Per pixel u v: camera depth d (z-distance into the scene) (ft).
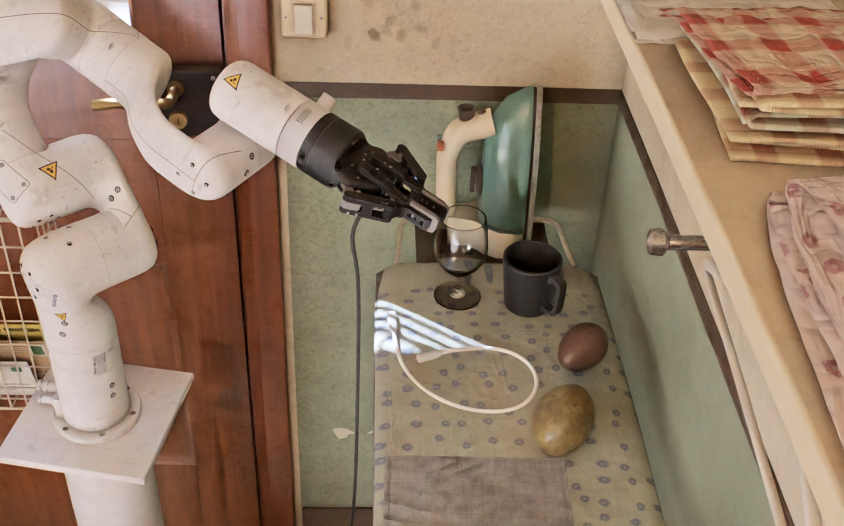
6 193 4.225
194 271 5.793
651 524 3.846
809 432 1.388
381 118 5.234
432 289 4.919
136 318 6.021
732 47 2.021
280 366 6.175
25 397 5.845
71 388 4.589
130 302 5.947
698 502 3.869
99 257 4.283
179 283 5.841
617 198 5.230
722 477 3.611
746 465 3.381
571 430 3.966
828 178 1.803
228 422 6.522
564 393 4.042
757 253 1.709
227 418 6.500
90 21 4.037
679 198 4.182
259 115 3.801
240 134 3.984
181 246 5.686
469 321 4.740
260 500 6.979
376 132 5.282
